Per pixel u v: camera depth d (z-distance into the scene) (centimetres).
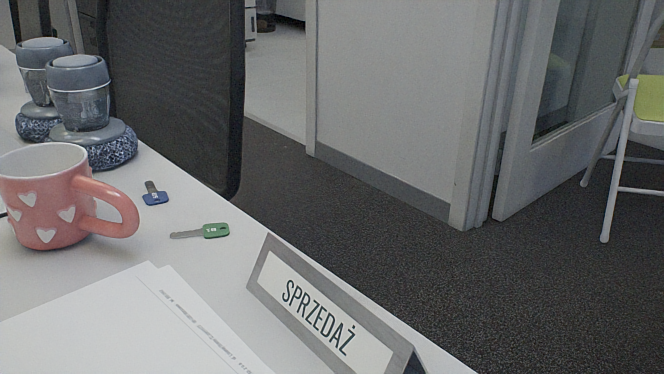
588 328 148.8
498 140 183.0
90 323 38.9
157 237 48.8
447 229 191.3
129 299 41.2
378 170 213.3
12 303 40.7
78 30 324.6
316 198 208.9
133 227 44.5
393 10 185.7
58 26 333.4
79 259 45.7
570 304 157.4
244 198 207.8
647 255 179.7
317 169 230.6
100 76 57.7
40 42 63.7
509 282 165.8
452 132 182.2
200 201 54.5
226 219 51.6
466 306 155.8
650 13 224.1
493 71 166.3
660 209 206.4
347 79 212.3
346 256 176.1
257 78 340.0
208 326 38.8
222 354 36.5
